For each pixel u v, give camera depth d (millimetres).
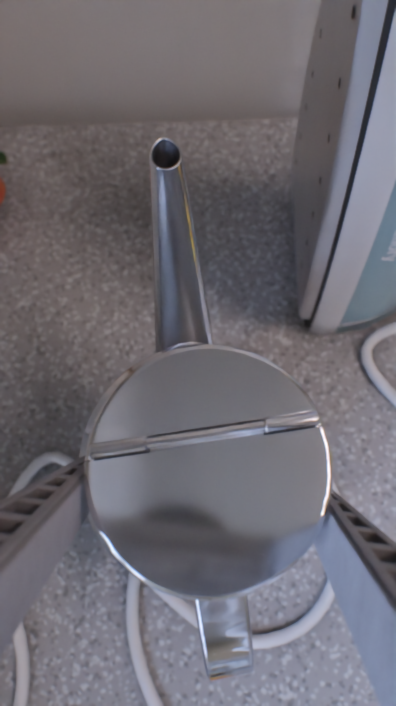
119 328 347
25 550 84
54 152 399
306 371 330
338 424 317
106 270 362
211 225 369
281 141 390
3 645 80
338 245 240
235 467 120
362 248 242
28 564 87
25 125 441
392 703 75
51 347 345
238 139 393
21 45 365
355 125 178
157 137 398
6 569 76
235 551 116
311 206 250
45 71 386
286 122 396
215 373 125
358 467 308
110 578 296
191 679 277
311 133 249
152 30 352
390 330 322
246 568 115
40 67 383
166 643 284
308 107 258
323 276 266
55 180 390
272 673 276
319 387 326
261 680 275
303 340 337
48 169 394
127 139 399
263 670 277
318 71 227
